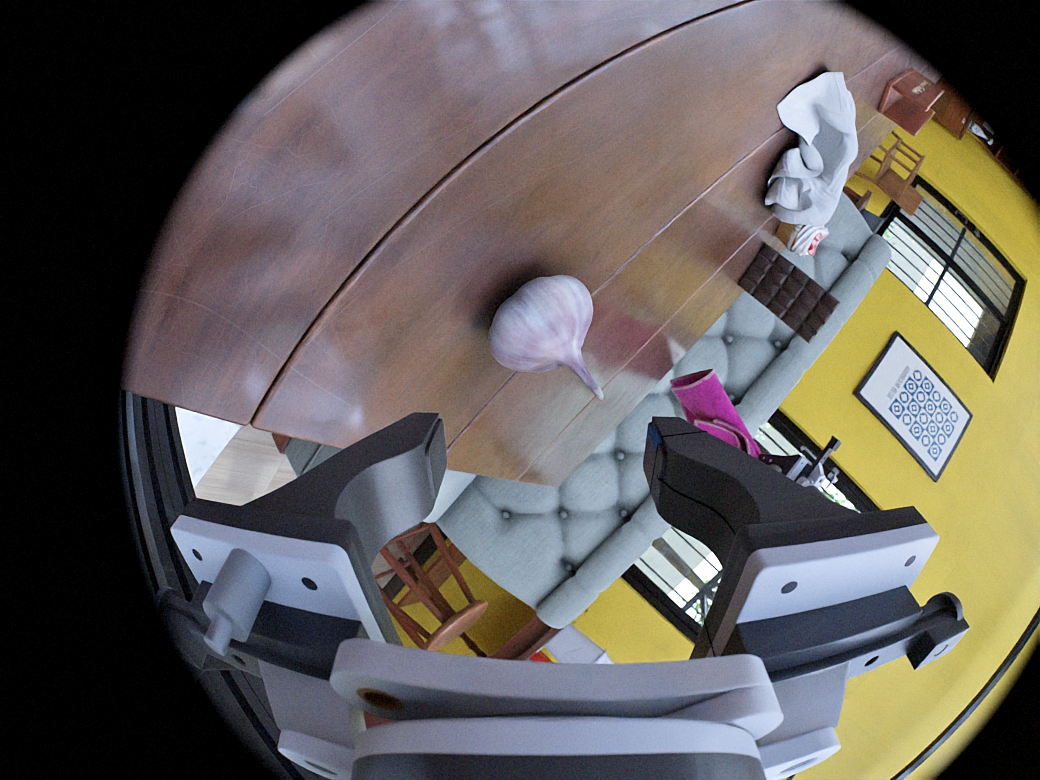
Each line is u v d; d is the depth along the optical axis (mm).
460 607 2319
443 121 117
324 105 78
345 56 69
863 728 1760
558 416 411
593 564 1290
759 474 102
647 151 212
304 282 122
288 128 75
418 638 1827
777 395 1300
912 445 2017
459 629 1558
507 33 100
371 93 87
